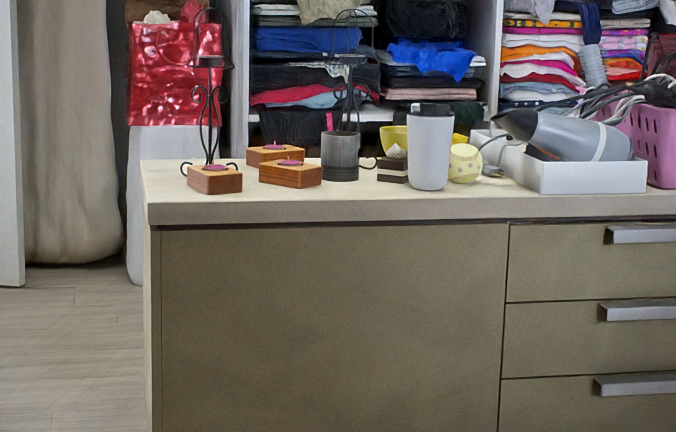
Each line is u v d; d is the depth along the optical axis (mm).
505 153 2103
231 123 3066
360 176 2067
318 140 3005
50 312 2835
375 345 1933
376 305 1918
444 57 3038
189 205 1813
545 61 3127
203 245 1837
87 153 3147
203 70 3018
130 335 2673
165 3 3163
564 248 1965
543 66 3138
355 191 1925
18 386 2334
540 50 3109
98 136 3141
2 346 2574
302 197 1863
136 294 3008
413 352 1950
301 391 1924
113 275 3187
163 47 2979
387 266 1907
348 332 1918
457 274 1936
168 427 1890
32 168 3150
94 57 3088
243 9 2900
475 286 1947
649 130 2023
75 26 3061
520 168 2028
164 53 2983
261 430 1924
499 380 1994
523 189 1980
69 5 3039
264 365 1901
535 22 3095
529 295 1971
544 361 2003
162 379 1871
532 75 3116
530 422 2023
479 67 3205
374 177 2061
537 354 1998
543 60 3128
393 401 1962
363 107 3204
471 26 3269
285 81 2996
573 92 3164
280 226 1868
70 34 3062
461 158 1980
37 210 3177
